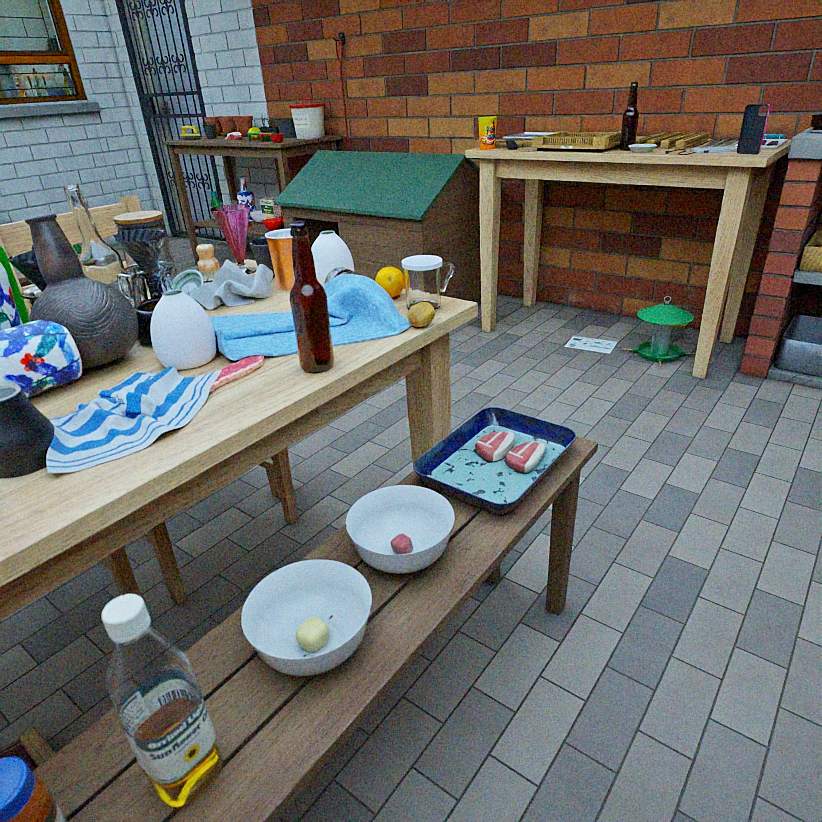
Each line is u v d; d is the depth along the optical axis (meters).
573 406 2.316
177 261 4.603
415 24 3.164
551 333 2.971
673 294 2.930
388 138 3.560
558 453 1.210
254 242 1.486
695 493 1.810
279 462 1.663
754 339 2.400
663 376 2.501
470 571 0.934
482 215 2.764
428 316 1.122
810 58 2.266
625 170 2.330
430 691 1.270
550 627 1.400
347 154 3.264
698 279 2.832
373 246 2.998
